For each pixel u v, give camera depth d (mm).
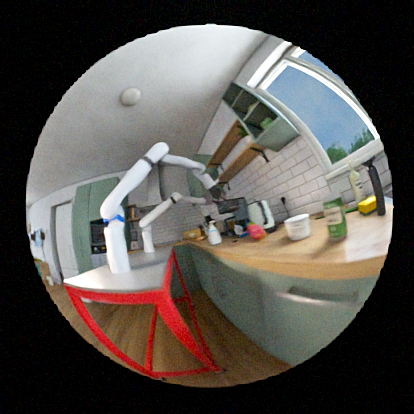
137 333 331
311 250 164
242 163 949
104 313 395
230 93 595
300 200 565
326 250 123
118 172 1800
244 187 1095
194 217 2232
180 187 2308
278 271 197
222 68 495
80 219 827
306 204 525
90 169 1230
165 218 1993
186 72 508
